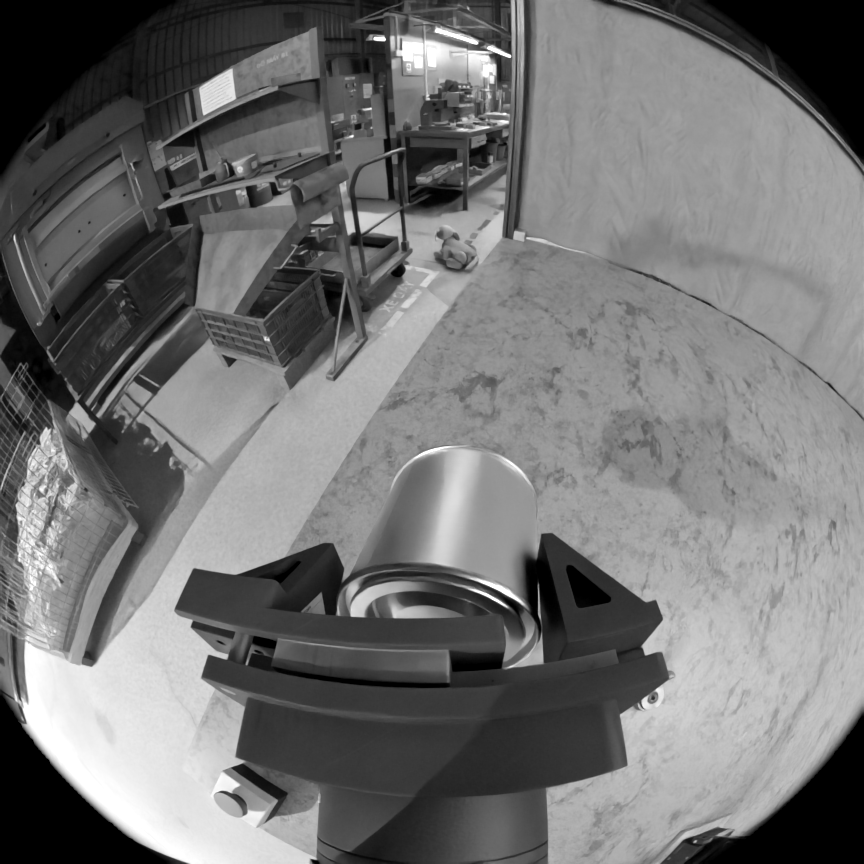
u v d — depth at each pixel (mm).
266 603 75
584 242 781
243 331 1497
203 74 1783
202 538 1273
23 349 1522
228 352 1715
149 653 930
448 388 538
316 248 1491
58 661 659
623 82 374
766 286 559
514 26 319
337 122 4386
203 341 2014
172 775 549
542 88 476
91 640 863
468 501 129
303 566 104
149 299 1503
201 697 870
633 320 641
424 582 102
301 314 1586
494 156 3498
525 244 812
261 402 1684
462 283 2206
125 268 1457
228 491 1404
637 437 483
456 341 597
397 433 495
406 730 51
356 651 67
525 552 122
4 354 1196
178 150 2443
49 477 837
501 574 104
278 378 1672
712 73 197
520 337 602
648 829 131
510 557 113
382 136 2523
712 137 364
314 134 983
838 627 211
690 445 472
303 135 993
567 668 63
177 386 1790
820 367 568
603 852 122
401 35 1562
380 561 108
